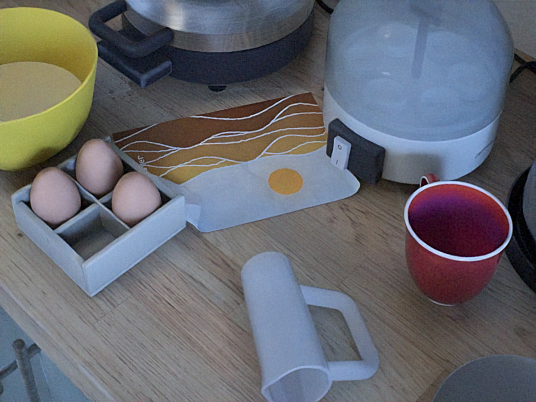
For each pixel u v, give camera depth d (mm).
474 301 703
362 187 793
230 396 636
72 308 689
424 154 751
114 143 827
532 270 701
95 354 659
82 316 684
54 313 685
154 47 812
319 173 804
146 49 807
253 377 648
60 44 831
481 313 695
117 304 693
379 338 676
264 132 842
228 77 854
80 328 676
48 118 723
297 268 724
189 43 829
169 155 816
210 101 875
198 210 761
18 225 746
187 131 840
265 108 868
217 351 664
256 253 735
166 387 640
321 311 693
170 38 823
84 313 686
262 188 788
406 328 683
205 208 769
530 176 722
